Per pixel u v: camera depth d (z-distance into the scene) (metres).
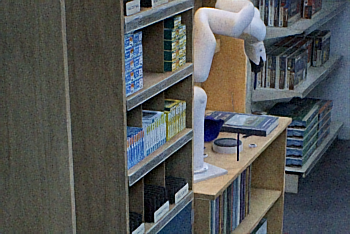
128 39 2.408
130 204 2.730
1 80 2.125
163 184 2.866
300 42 5.549
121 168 2.476
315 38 5.715
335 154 6.088
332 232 4.792
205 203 3.086
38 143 2.155
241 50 3.952
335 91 6.328
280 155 4.072
